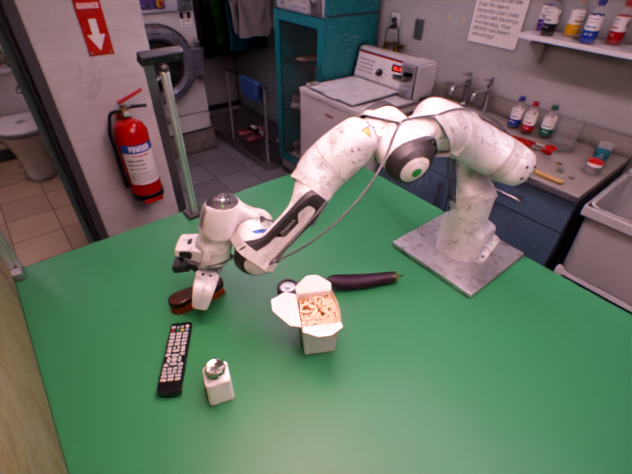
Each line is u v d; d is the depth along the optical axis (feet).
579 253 5.424
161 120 6.262
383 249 4.081
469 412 2.699
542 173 5.496
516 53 6.830
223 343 3.084
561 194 5.241
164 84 3.533
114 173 6.204
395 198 4.889
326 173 2.654
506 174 3.097
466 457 2.463
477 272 3.761
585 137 6.451
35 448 1.961
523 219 5.888
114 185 6.299
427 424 2.623
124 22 5.286
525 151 3.051
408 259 3.967
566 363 3.042
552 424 2.651
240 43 11.273
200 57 10.560
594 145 6.394
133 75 5.680
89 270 3.686
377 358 3.021
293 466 2.388
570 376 2.951
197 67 10.642
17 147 9.624
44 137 5.656
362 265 3.871
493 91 7.399
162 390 2.668
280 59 9.423
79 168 5.809
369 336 3.185
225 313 3.326
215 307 3.376
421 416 2.665
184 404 2.677
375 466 2.403
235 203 2.855
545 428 2.628
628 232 4.780
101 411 2.619
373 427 2.594
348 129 2.583
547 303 3.544
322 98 7.714
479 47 7.288
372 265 3.876
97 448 2.433
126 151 5.678
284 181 5.133
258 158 11.618
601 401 2.797
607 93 6.035
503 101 7.272
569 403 2.777
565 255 6.702
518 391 2.838
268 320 3.282
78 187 5.958
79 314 3.266
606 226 5.000
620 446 2.549
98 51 5.250
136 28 5.411
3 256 3.442
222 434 2.526
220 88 14.546
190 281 3.615
